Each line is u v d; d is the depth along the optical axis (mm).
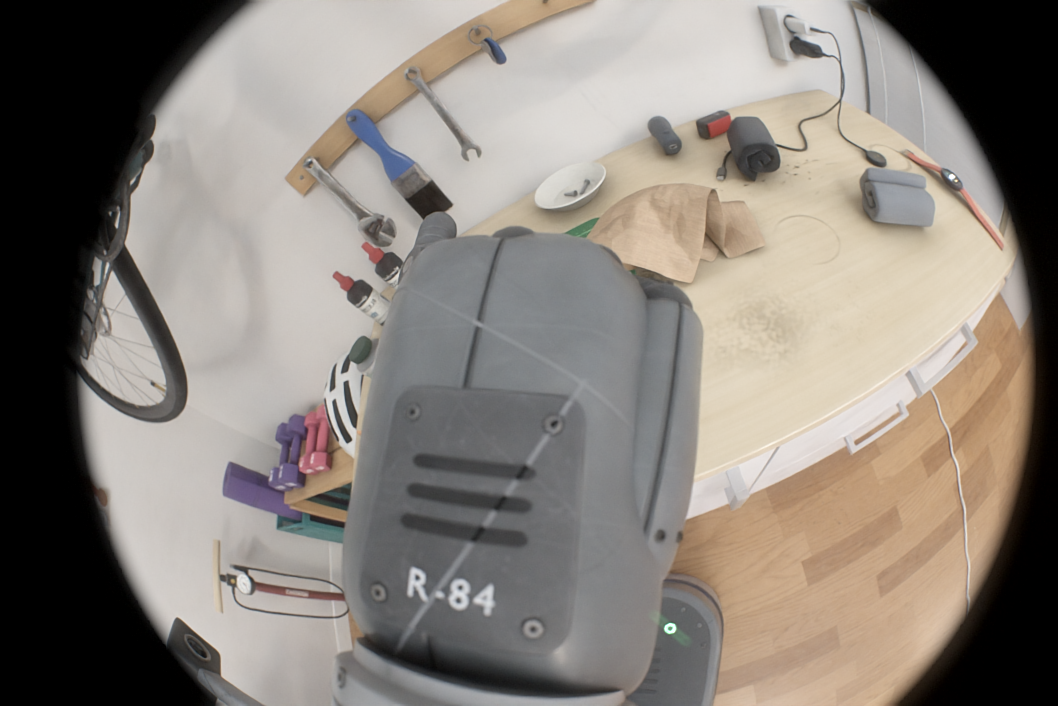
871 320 195
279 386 777
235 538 710
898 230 201
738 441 216
